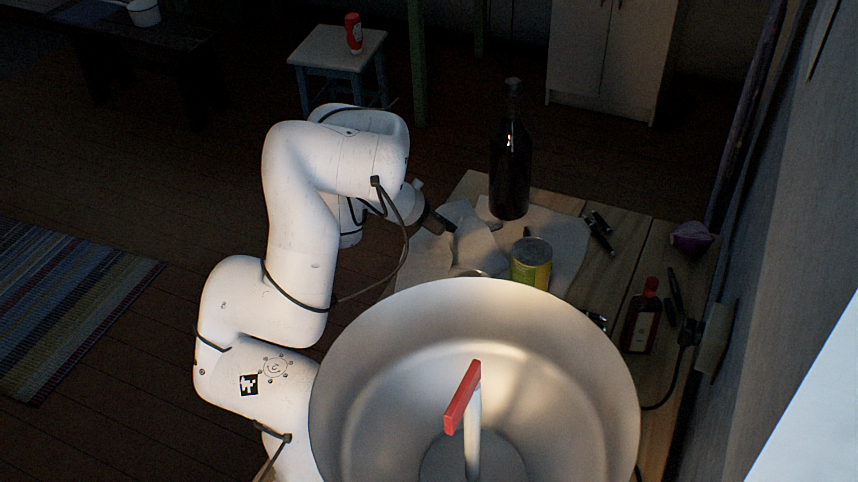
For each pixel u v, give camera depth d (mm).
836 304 391
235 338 875
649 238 1409
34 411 2122
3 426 2089
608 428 649
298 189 777
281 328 805
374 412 706
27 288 2498
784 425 448
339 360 659
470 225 1452
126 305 2415
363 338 684
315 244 787
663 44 2748
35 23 4041
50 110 3379
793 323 501
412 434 714
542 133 3048
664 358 1194
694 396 1201
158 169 2989
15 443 2044
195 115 3140
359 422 693
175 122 3249
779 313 576
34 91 3518
